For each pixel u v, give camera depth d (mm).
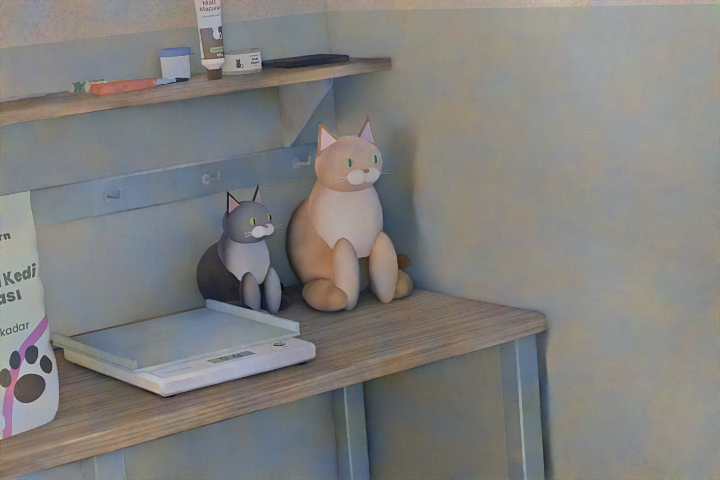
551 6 2560
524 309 2695
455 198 2824
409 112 2883
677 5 2358
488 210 2761
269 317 2566
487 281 2794
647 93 2432
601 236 2559
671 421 2507
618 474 2620
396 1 2860
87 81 2700
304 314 2786
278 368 2449
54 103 2507
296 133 2952
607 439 2626
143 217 2837
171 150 2858
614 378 2590
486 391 2846
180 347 2472
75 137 2746
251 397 2332
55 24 2705
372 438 3141
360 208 2761
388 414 3086
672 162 2416
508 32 2648
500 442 2840
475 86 2734
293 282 3038
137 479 2880
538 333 2714
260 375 2418
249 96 2942
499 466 2853
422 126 2862
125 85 2605
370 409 3130
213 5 2695
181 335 2548
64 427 2232
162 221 2861
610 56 2479
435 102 2823
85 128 2756
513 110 2670
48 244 2736
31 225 2244
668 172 2426
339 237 2765
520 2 2614
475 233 2798
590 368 2629
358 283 2763
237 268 2754
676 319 2463
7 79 2664
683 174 2403
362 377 2447
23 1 2668
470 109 2753
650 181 2458
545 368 2715
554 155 2612
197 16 2677
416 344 2525
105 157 2783
